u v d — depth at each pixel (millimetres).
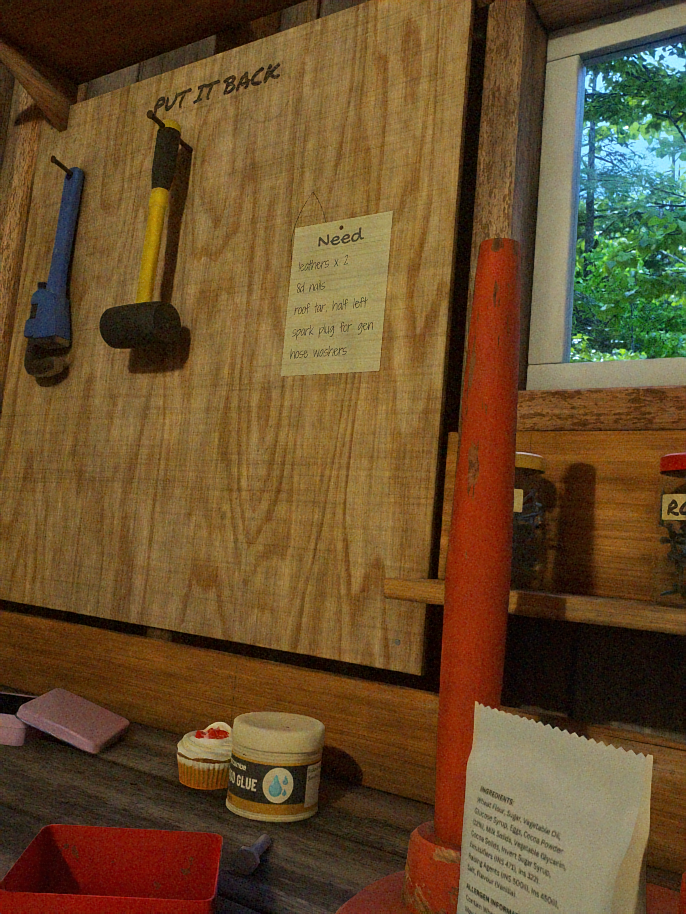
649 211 4834
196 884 515
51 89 1260
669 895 524
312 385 940
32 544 1177
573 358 7746
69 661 1086
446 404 955
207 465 1012
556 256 886
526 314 890
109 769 802
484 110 883
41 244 1276
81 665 1072
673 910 501
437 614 921
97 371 1155
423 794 783
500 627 487
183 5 1084
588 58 933
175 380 1066
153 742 920
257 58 1072
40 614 1299
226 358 1021
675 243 5315
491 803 269
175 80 1157
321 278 956
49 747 861
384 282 906
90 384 1159
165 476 1049
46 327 1177
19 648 1147
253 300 1011
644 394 744
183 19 1113
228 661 938
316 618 889
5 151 1395
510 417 504
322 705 860
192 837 518
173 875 514
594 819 239
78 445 1154
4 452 1247
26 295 1278
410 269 890
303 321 961
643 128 23096
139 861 513
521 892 249
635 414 746
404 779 796
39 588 1153
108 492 1104
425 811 759
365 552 868
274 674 900
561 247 884
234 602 955
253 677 915
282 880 575
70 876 508
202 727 945
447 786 479
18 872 454
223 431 1006
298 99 1020
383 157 934
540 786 258
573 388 853
